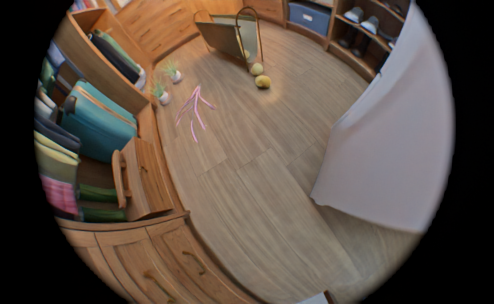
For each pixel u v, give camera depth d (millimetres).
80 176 202
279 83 664
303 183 444
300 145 511
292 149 512
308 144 504
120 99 531
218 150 575
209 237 406
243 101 658
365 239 209
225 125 621
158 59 1130
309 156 483
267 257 324
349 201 168
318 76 638
